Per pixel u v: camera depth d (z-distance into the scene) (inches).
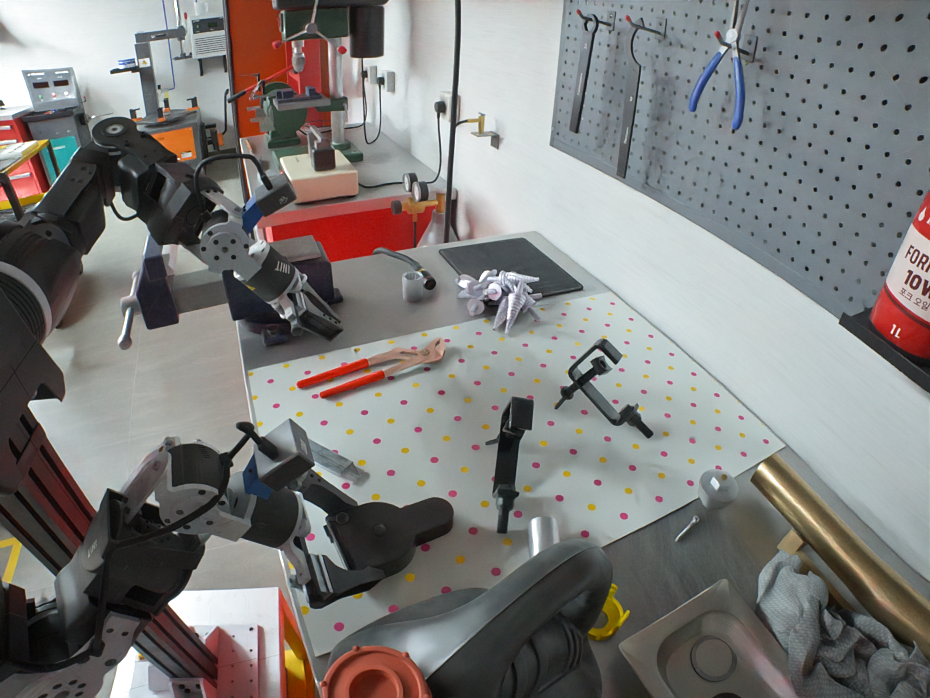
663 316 34.92
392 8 67.77
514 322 34.73
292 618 37.90
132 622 13.13
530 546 20.20
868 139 17.41
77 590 12.77
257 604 33.99
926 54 14.81
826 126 19.12
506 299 34.72
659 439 26.51
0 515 14.71
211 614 32.73
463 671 8.31
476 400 28.38
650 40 27.56
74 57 139.42
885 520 20.63
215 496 13.91
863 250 19.16
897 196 16.93
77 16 133.53
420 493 23.16
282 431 15.64
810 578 16.72
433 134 64.98
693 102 24.13
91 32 137.64
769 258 24.64
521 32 41.14
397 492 23.12
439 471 24.26
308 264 31.90
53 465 16.33
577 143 37.56
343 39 97.08
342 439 25.52
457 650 8.49
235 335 91.55
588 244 41.05
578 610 11.91
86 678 12.62
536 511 22.63
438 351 30.86
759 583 18.65
